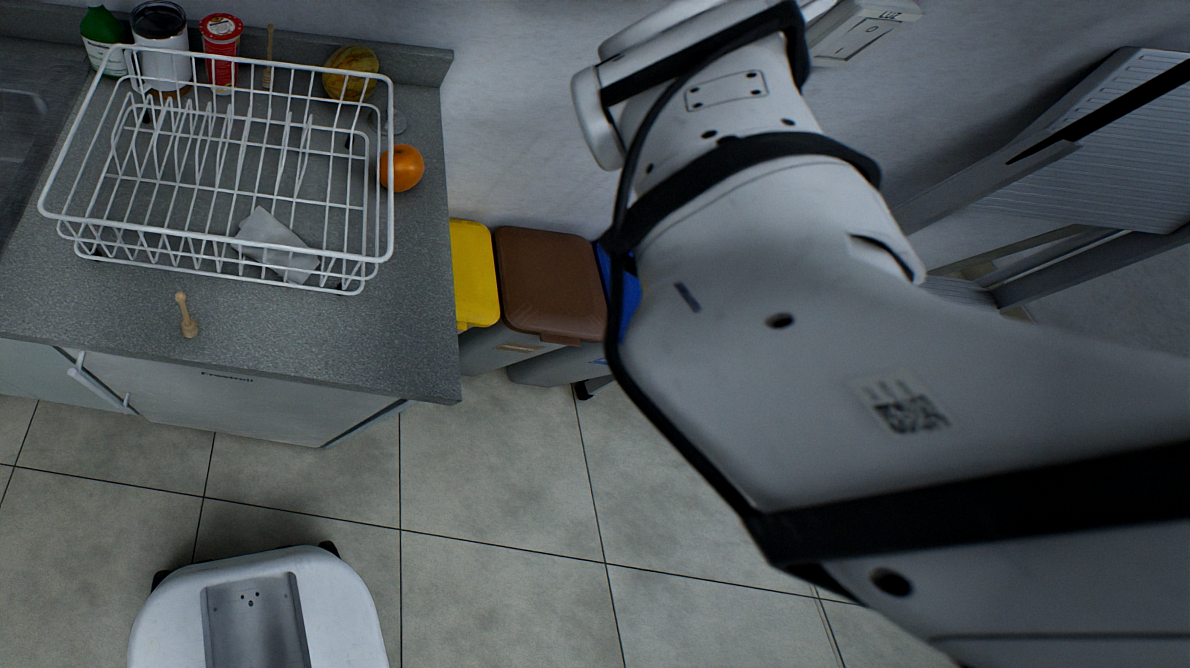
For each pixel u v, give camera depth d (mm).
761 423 152
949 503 113
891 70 668
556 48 712
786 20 225
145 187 664
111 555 1212
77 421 1371
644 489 1320
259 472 1317
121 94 754
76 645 1121
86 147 697
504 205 1065
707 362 172
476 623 1162
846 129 763
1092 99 620
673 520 1284
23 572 1189
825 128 767
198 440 1354
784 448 144
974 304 879
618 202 249
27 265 598
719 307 179
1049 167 677
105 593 1172
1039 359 112
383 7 694
